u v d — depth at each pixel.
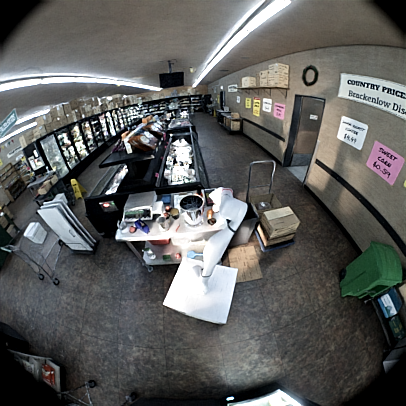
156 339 1.018
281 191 2.986
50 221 1.348
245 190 3.074
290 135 3.265
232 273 0.952
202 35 1.700
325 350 0.641
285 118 3.264
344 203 1.890
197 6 0.804
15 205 2.950
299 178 3.380
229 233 0.592
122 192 1.708
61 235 1.555
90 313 1.101
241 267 1.744
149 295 1.455
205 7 0.832
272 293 1.410
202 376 0.691
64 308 1.017
